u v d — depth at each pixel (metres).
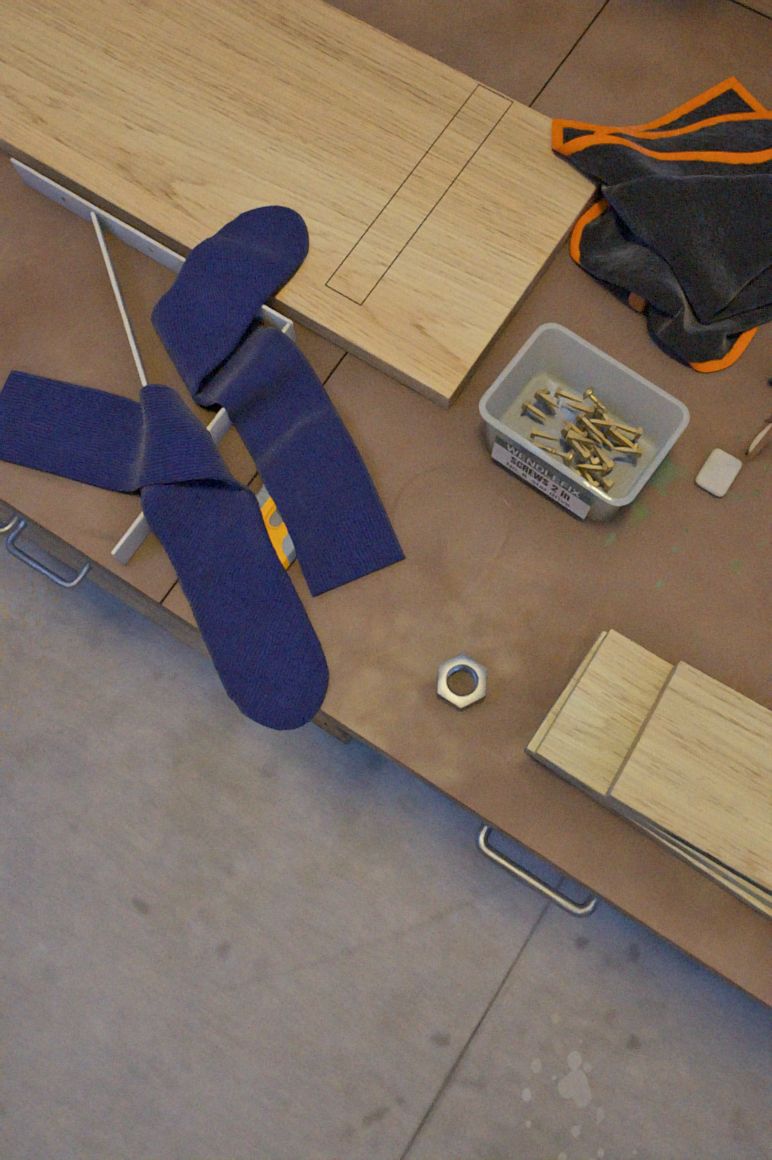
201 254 0.657
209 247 0.658
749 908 0.563
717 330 0.651
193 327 0.657
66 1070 1.359
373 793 1.465
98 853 1.443
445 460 0.645
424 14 0.753
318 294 0.661
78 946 1.405
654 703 0.553
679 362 0.665
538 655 0.607
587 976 1.389
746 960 0.555
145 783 1.472
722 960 0.555
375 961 1.397
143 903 1.422
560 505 0.636
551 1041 1.365
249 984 1.389
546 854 0.573
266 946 1.404
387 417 0.655
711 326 0.659
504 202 0.681
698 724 0.537
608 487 0.626
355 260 0.668
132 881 1.431
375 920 1.413
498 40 0.746
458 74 0.713
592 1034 1.367
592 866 0.570
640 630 0.611
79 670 1.522
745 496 0.636
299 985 1.388
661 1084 1.348
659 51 0.741
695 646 0.608
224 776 1.474
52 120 0.704
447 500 0.637
